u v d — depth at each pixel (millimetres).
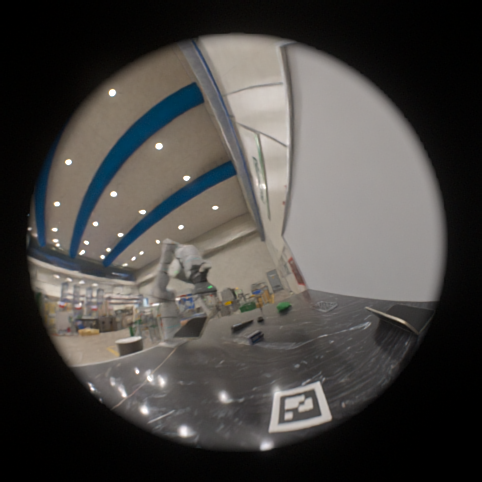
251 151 2087
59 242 4166
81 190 3482
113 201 5811
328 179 315
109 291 10193
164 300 667
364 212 222
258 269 10628
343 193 277
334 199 334
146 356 347
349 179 227
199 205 10021
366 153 131
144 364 264
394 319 71
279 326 489
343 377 76
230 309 4799
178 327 635
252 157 2260
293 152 416
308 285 1059
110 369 143
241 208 12340
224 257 12198
